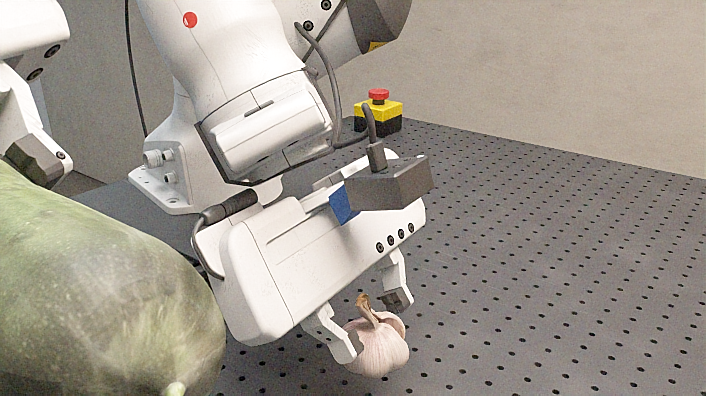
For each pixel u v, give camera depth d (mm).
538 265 710
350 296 646
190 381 130
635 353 565
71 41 2750
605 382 529
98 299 121
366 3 447
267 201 771
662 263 717
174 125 745
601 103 1429
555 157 1045
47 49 252
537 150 1078
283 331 367
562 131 1507
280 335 366
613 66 1387
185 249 663
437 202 870
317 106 366
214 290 378
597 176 966
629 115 1400
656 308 632
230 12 392
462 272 693
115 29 2515
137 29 2425
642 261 721
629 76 1373
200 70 400
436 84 1679
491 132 1625
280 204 398
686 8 1266
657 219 825
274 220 388
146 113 2581
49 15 252
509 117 1580
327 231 422
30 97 230
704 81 1289
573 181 947
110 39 2561
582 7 1386
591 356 560
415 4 1638
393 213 474
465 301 643
